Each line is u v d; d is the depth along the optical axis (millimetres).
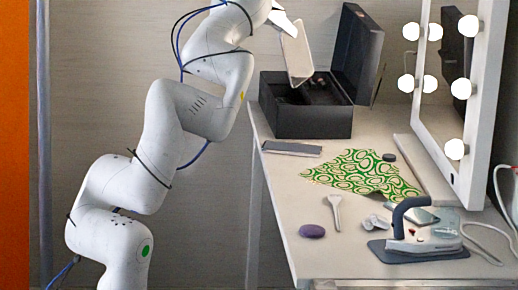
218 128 2159
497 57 2552
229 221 3618
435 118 2969
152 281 3663
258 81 3470
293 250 2467
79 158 3495
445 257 2462
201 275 3673
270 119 3219
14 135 3229
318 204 2718
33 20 3335
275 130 3136
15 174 3249
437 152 2949
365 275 2369
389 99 3533
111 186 2095
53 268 3611
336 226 2601
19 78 3201
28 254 3296
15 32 3176
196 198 3580
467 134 2681
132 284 2075
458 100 2756
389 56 3486
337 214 2658
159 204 2099
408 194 2797
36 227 3558
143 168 2081
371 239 2543
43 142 3163
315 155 3016
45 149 3171
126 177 2083
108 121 3464
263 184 3587
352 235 2558
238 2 2342
